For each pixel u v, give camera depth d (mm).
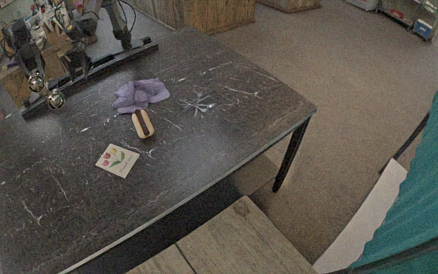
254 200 1515
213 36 3062
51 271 485
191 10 2626
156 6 3291
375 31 3516
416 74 2584
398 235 372
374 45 3071
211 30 3049
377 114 2013
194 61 1129
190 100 935
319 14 3816
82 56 702
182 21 2870
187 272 471
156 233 1158
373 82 2371
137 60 1174
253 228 538
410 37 3623
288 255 487
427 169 471
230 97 939
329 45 2930
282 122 842
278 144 1812
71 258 522
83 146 796
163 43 1285
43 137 836
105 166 734
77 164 742
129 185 690
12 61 1229
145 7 3722
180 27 3015
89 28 757
